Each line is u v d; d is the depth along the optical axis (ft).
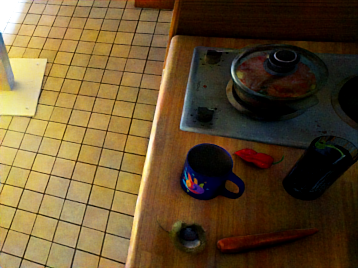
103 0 8.614
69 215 5.895
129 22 8.068
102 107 6.952
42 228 5.855
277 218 2.674
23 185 6.331
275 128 3.030
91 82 7.335
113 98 7.021
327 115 3.023
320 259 2.509
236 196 2.668
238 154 2.925
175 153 3.063
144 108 6.774
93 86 7.269
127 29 7.964
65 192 6.124
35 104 7.224
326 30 3.381
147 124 6.576
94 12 8.450
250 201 2.762
